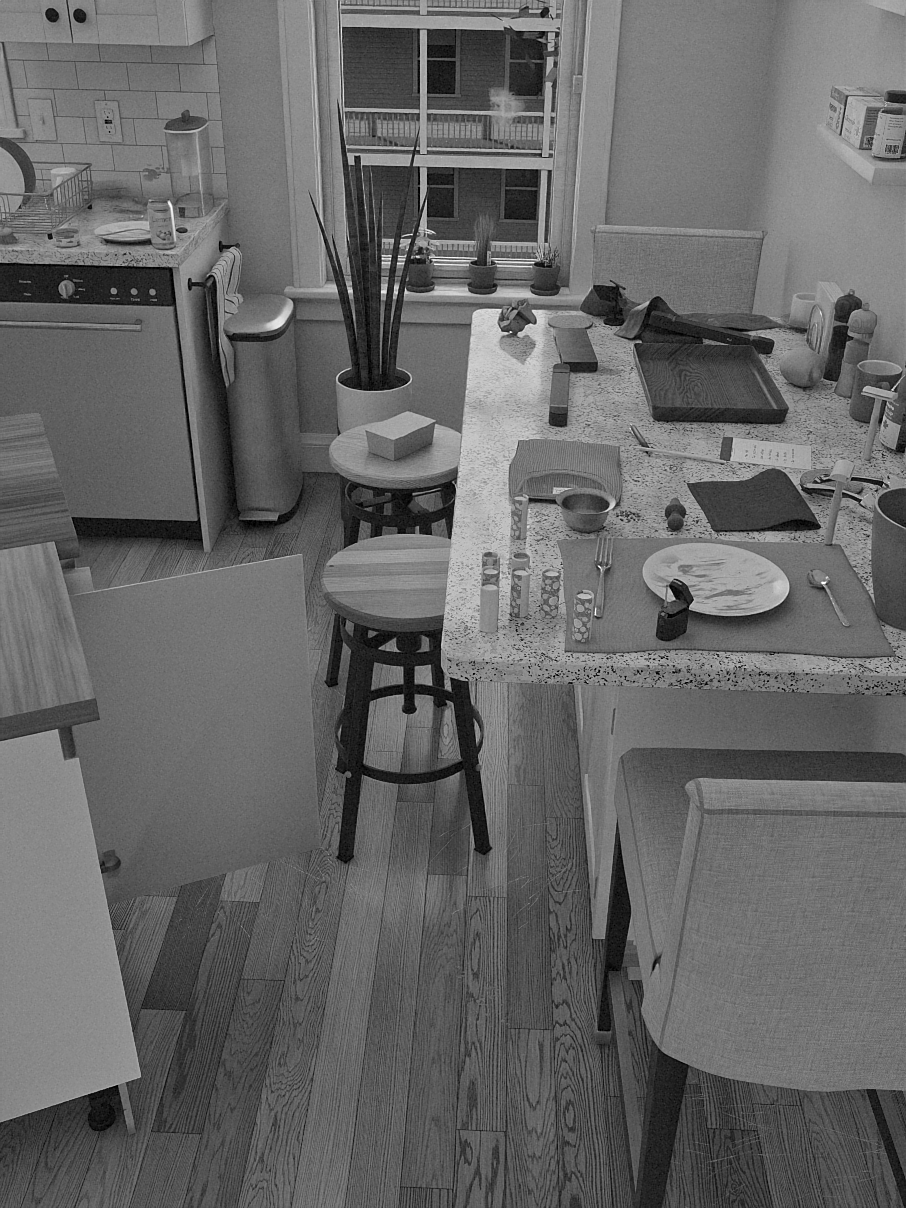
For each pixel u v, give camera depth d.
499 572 1.533
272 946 2.255
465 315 3.767
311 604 3.331
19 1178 1.844
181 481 3.443
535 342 2.509
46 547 1.815
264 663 2.034
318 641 3.169
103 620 1.872
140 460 3.413
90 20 3.074
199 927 2.293
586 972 2.214
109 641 1.895
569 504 1.798
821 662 1.479
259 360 3.458
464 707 2.326
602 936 2.142
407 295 3.707
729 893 1.198
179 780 2.086
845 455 2.028
